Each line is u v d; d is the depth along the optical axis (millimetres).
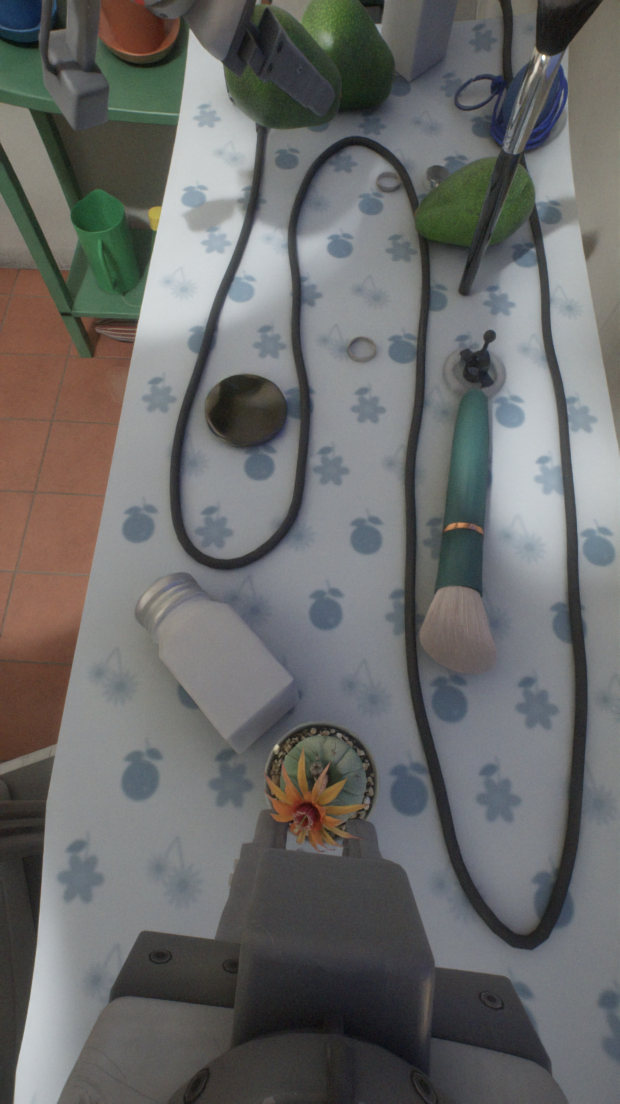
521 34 558
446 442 402
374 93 508
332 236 471
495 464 396
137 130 1272
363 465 395
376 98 513
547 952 294
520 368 426
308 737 269
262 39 337
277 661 296
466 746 330
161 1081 91
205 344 423
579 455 400
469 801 320
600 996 289
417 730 333
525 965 292
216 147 509
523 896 303
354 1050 84
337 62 483
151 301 445
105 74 976
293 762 258
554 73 317
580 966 292
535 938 291
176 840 311
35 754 953
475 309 445
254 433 393
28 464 1399
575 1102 277
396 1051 91
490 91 519
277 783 275
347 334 435
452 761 327
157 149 1306
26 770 941
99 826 313
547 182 497
